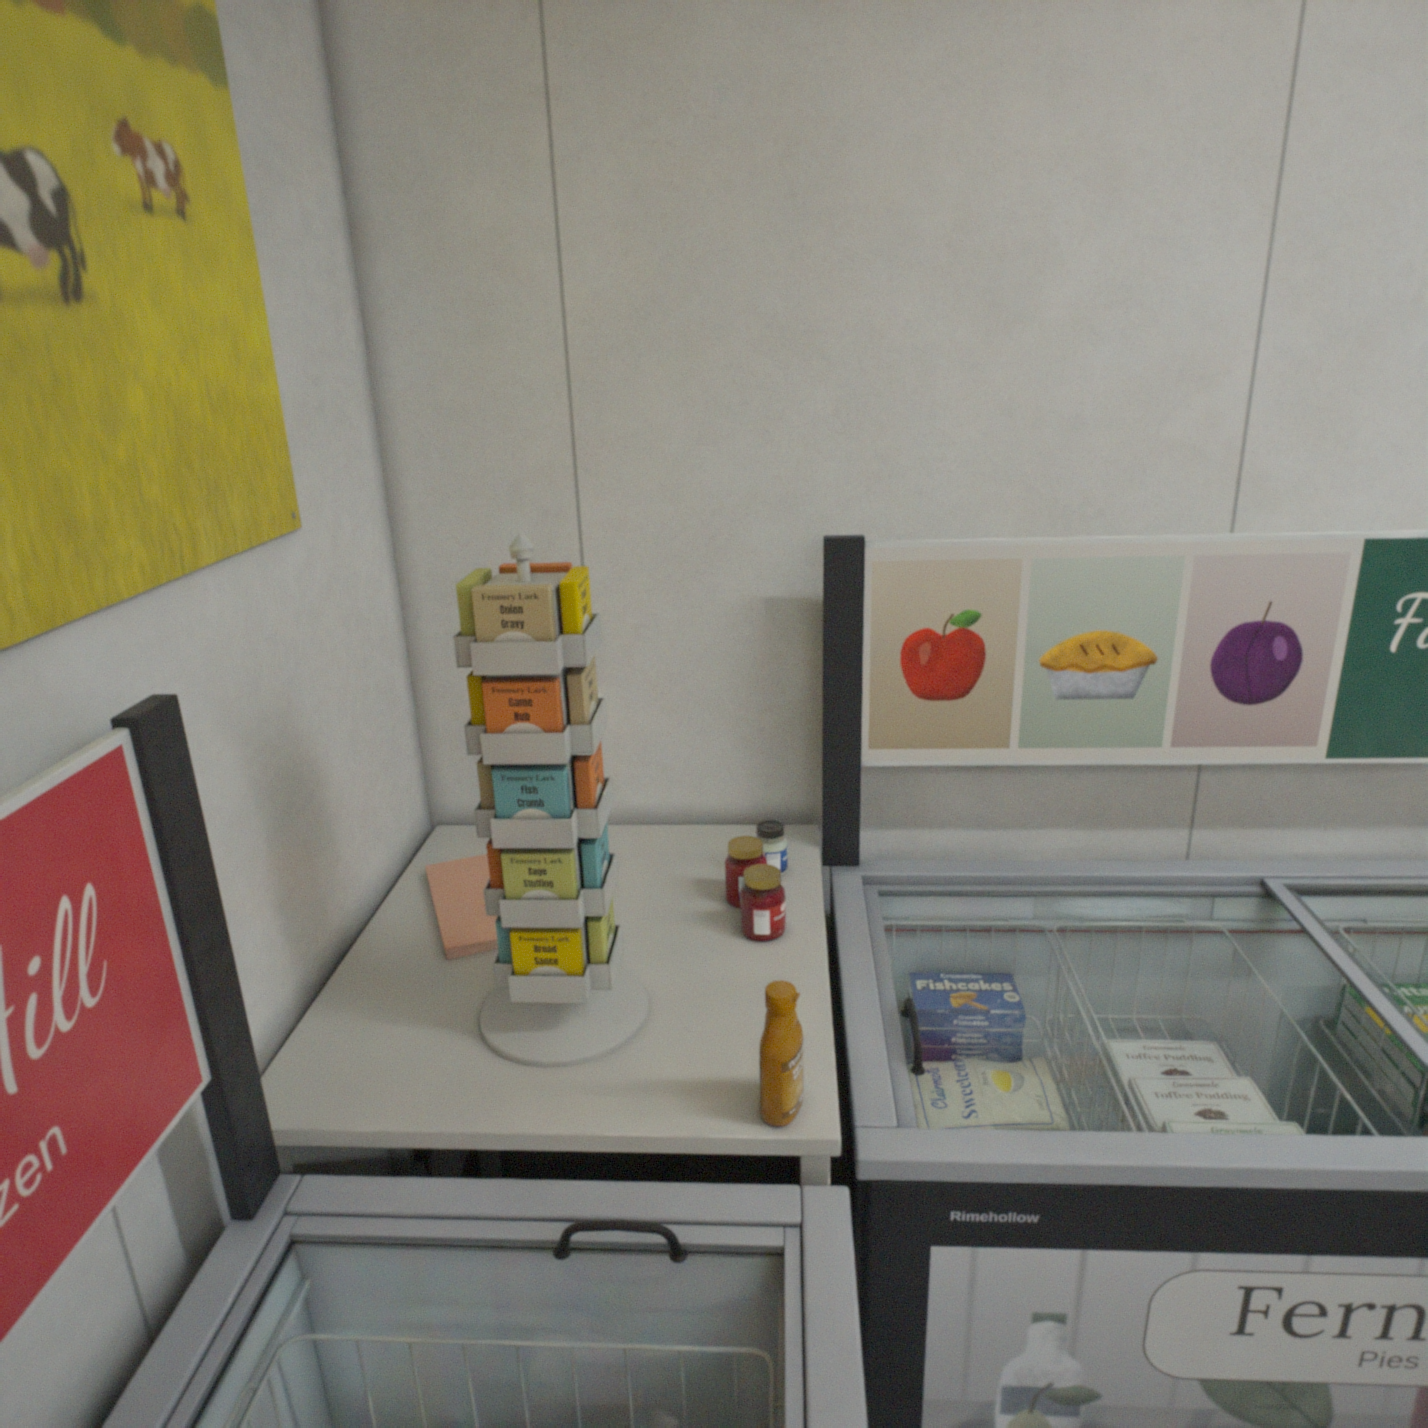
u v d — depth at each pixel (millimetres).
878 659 1832
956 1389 1393
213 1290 1123
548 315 1776
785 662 1960
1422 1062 1418
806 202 1693
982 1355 1370
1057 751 1871
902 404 1791
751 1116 1290
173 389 1216
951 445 1809
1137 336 1732
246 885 1395
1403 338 1710
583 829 1340
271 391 1449
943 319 1741
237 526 1355
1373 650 1775
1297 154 1630
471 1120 1298
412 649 1995
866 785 2035
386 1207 1223
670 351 1784
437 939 1694
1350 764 1962
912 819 2054
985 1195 1281
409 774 2003
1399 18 1562
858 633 1809
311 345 1602
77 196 1053
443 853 1979
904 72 1623
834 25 1608
